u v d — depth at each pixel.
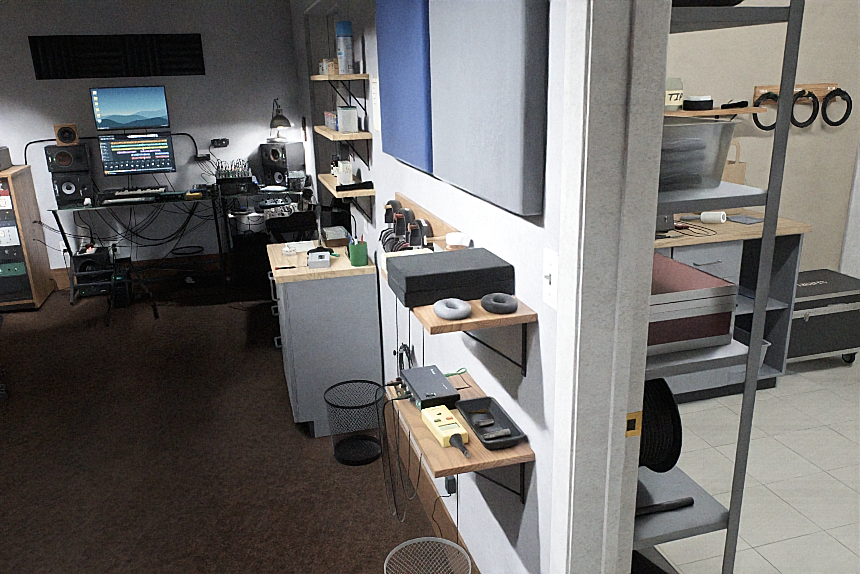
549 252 1.332
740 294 3.542
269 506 2.709
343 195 2.929
